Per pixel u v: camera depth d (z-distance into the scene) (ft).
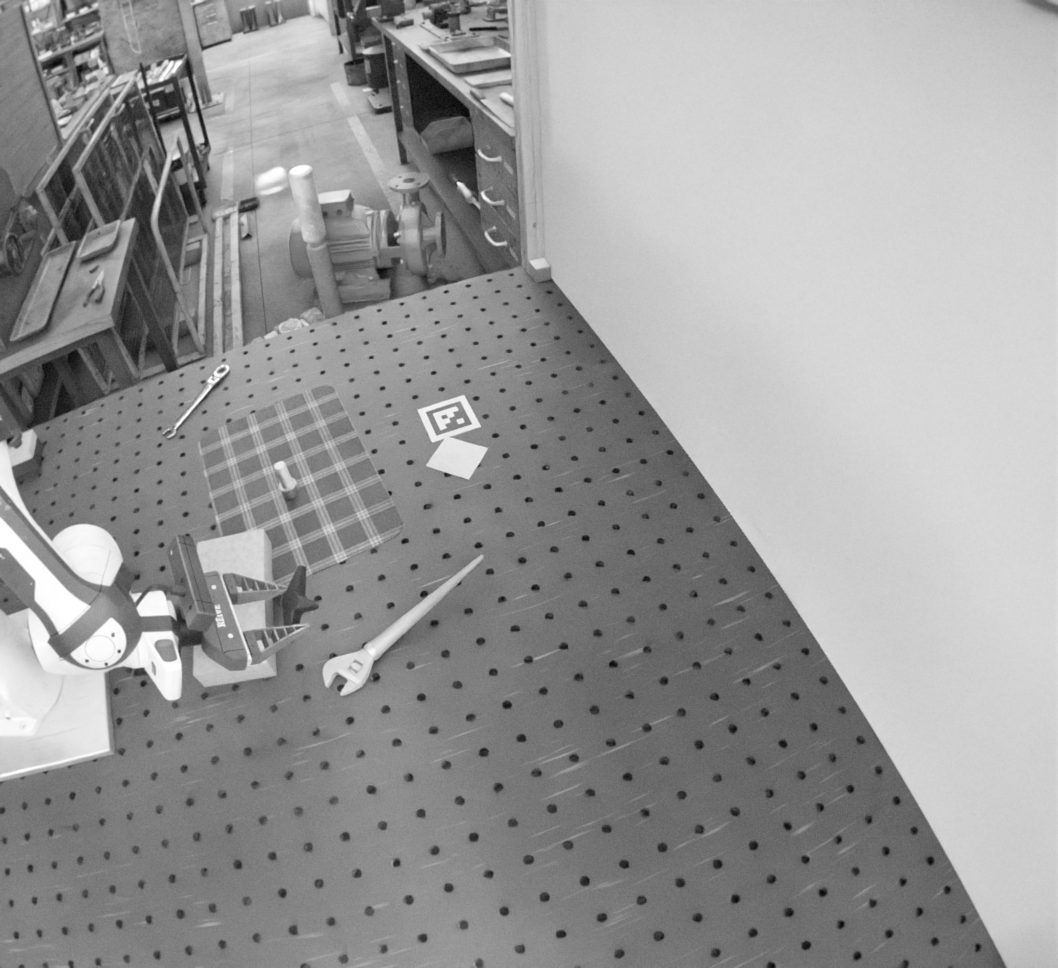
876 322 2.006
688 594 3.141
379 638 2.974
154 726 2.765
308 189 5.185
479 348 4.364
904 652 2.311
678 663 2.917
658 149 2.896
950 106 1.370
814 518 2.709
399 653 3.014
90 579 1.889
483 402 4.035
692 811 2.480
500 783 2.619
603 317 4.206
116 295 4.929
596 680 2.890
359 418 4.003
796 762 2.568
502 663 2.965
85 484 3.783
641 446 3.755
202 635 2.479
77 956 1.990
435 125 10.627
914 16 1.322
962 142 1.389
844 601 2.642
